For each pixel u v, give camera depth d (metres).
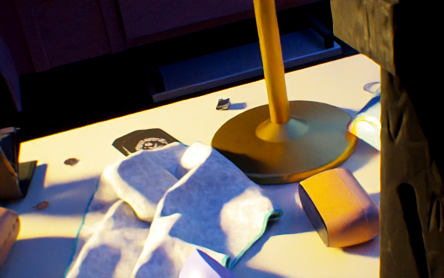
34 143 1.007
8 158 0.883
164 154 0.906
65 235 0.821
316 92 1.011
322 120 0.911
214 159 0.831
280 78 0.862
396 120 0.543
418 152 0.547
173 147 0.923
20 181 0.914
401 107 0.536
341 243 0.718
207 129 0.970
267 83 0.867
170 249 0.734
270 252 0.746
